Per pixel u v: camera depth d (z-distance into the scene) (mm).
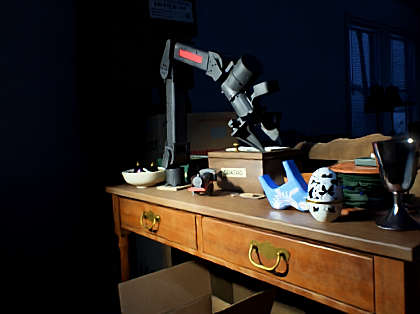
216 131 1827
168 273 1451
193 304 1508
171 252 1688
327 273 678
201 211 929
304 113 3669
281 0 3431
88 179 2343
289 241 742
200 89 2874
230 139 1863
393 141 683
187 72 1170
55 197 2221
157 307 1408
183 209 994
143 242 1899
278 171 1054
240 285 1628
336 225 680
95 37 2007
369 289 617
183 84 1173
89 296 2269
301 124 3644
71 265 2287
